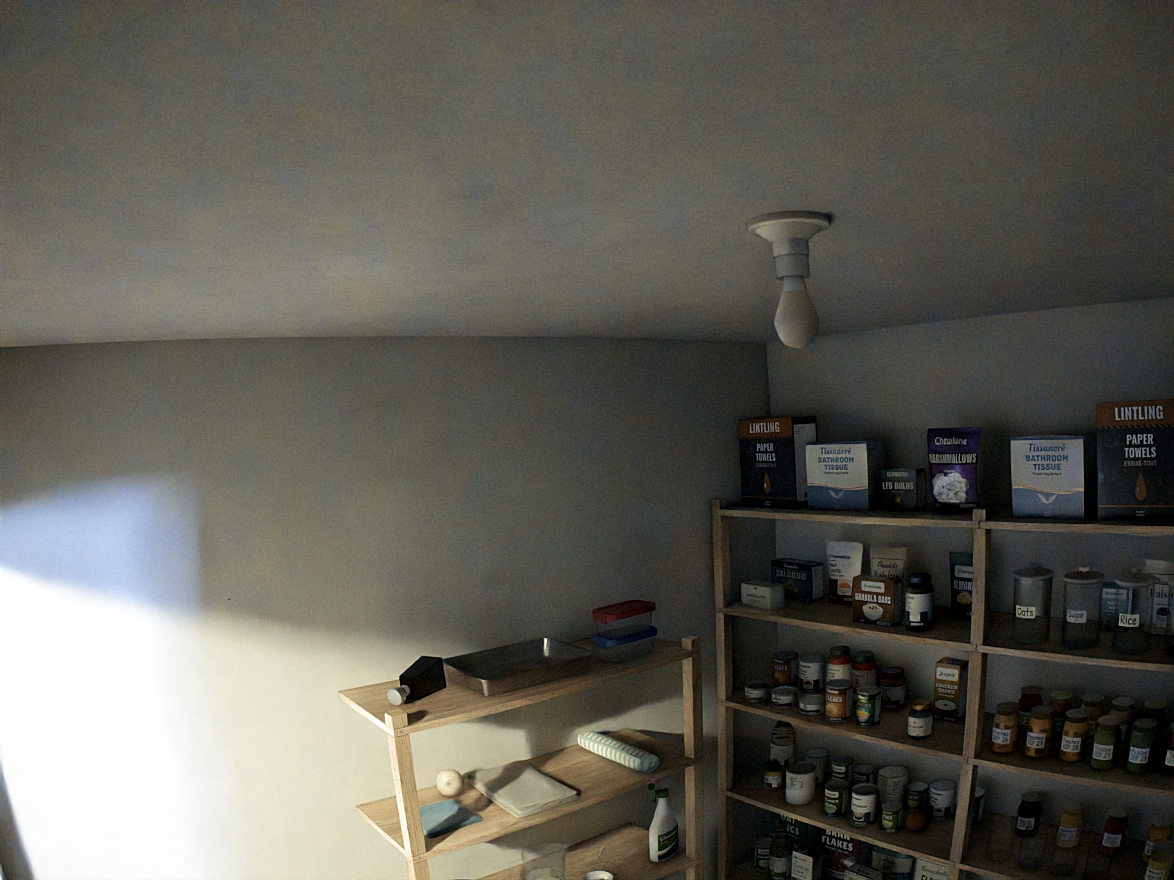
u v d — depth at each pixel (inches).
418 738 81.19
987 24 17.26
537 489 90.75
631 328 88.03
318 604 75.57
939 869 84.85
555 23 18.27
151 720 64.87
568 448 93.32
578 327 84.43
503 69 20.88
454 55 19.67
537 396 91.01
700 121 25.79
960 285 62.93
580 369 94.53
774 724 114.11
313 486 75.73
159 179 25.92
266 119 22.32
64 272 36.86
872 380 99.76
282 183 28.82
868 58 20.23
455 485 84.82
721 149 28.83
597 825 94.66
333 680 76.06
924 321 91.01
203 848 66.46
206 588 69.04
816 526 108.19
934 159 29.39
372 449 79.46
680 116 25.29
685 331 93.85
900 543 97.43
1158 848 58.28
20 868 54.70
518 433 89.47
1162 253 45.46
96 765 61.10
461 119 24.48
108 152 22.28
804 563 103.88
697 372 105.48
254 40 17.10
